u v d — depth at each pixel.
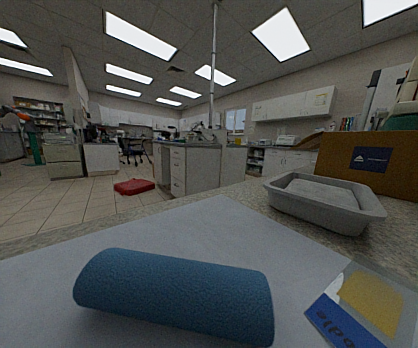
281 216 0.141
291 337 0.052
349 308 0.063
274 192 0.147
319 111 2.591
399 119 0.344
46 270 0.072
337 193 0.158
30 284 0.065
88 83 4.533
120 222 0.116
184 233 0.107
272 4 1.647
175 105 6.832
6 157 3.719
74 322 0.053
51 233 0.099
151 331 0.052
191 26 2.032
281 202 0.144
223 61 2.868
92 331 0.051
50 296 0.061
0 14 2.017
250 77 3.495
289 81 3.232
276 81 3.470
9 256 0.079
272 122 3.659
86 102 4.270
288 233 0.114
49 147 2.412
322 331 0.053
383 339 0.053
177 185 1.746
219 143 1.864
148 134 6.977
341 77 2.531
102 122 5.272
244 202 0.169
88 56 2.965
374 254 0.096
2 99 4.099
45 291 0.063
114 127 6.005
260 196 0.192
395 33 1.955
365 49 2.272
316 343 0.051
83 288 0.051
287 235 0.111
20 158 4.364
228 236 0.106
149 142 7.087
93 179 2.715
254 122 4.100
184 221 0.122
